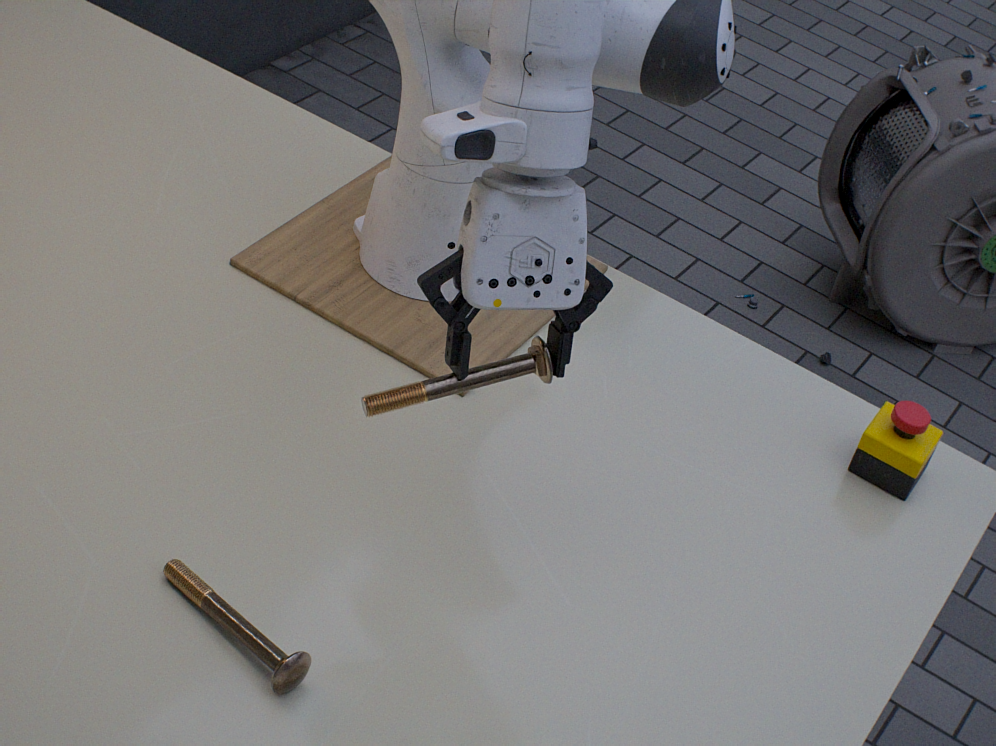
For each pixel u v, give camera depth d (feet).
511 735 4.283
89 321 5.261
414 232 5.513
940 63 9.998
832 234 10.459
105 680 4.166
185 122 6.284
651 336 5.761
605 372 5.554
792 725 4.481
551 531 4.911
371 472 4.964
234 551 4.608
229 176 6.049
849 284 10.502
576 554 4.854
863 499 5.290
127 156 6.033
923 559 5.115
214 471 4.840
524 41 3.988
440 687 4.366
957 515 5.314
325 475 4.917
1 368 5.008
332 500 4.840
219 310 5.429
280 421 5.064
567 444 5.231
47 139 6.028
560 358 4.415
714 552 4.968
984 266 9.848
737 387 5.627
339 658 4.379
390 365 5.372
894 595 4.963
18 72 6.361
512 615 4.618
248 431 5.002
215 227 5.785
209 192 5.946
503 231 4.183
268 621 4.432
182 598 4.435
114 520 4.610
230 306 5.456
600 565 4.837
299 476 4.892
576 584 4.758
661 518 5.043
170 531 4.619
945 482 5.437
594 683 4.476
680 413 5.459
